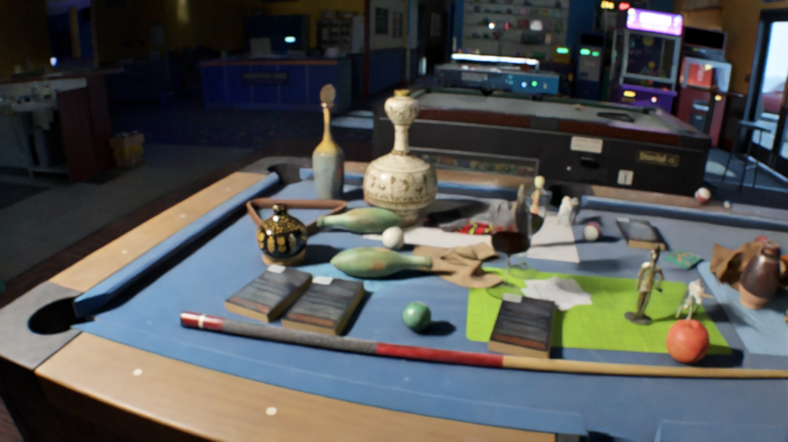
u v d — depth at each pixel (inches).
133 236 44.82
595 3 387.49
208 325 33.44
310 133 239.17
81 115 158.25
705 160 112.98
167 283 39.92
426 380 30.28
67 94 149.64
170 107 329.64
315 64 288.58
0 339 27.27
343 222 50.55
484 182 64.65
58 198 144.01
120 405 23.73
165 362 27.65
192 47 383.22
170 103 349.63
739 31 247.46
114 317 34.35
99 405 24.25
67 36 699.19
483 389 29.56
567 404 28.16
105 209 135.51
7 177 167.21
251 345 32.72
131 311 35.37
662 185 118.34
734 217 56.21
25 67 247.48
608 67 368.69
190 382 26.22
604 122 118.80
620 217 58.99
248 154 198.66
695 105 249.78
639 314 37.06
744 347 32.94
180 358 28.24
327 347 32.55
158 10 338.81
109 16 349.15
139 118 289.01
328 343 32.43
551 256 47.75
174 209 52.10
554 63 340.90
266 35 445.52
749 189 181.63
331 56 286.94
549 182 65.72
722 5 270.77
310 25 452.16
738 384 28.96
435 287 41.56
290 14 451.45
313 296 37.75
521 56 422.10
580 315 37.60
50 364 25.91
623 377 30.41
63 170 159.82
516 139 122.55
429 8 516.57
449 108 124.61
